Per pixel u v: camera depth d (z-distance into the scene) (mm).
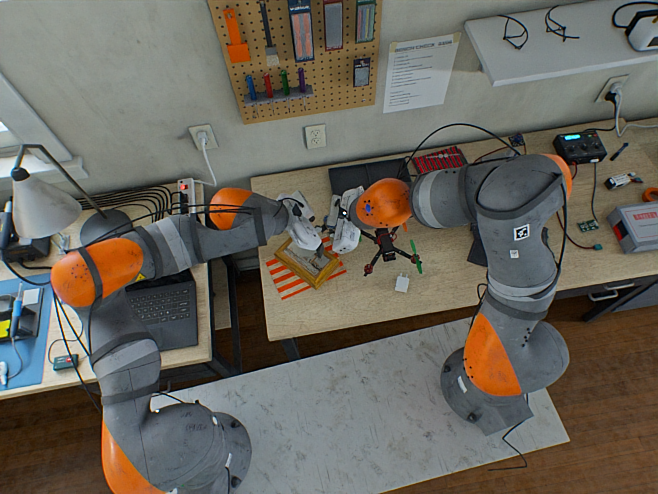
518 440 1328
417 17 1267
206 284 1508
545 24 1281
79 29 1137
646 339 2162
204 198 1830
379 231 1514
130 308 1077
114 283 982
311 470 1310
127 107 1369
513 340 973
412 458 1315
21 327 1384
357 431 1353
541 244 878
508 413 1221
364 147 1720
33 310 1467
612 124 1797
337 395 1403
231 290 2167
